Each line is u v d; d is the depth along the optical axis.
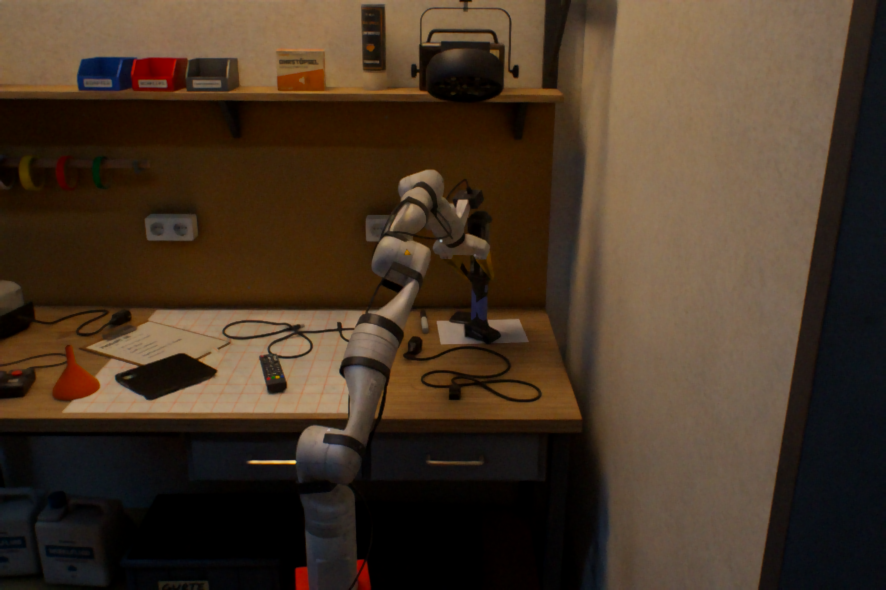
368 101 2.236
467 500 2.676
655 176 1.458
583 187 2.197
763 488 0.966
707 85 1.175
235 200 2.325
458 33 2.190
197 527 2.446
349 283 2.410
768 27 0.956
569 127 2.275
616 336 1.777
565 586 2.487
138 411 1.809
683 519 1.283
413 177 1.882
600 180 1.963
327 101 2.235
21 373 1.909
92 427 1.790
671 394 1.351
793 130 0.887
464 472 1.854
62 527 2.218
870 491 0.863
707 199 1.172
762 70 0.974
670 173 1.362
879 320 0.798
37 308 2.406
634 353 1.611
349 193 2.321
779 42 0.925
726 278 1.093
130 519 2.570
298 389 1.916
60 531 2.219
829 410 0.831
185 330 2.242
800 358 0.849
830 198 0.785
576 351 2.300
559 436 1.840
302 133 2.263
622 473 1.713
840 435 0.841
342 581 1.487
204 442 1.823
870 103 0.729
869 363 0.814
